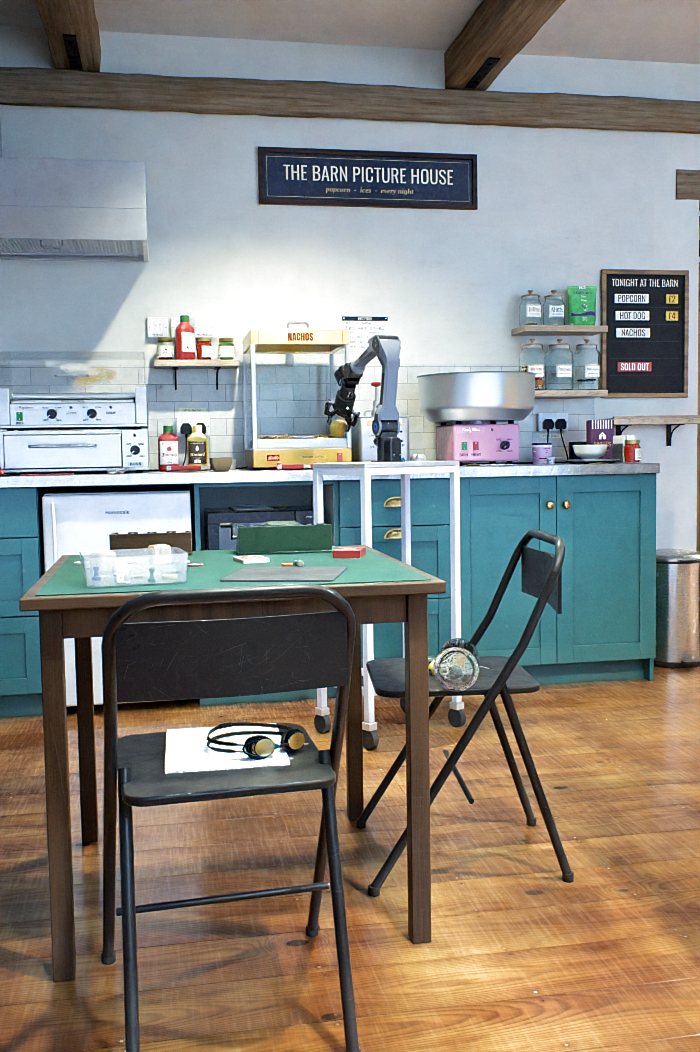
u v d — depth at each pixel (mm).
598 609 4208
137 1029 1582
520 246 4677
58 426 3911
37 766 3253
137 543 2512
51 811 1895
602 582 4203
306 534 2539
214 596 1541
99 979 1927
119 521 3840
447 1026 1751
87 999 1857
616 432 4816
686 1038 1704
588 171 4712
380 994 1857
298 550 2538
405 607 2002
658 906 2193
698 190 4805
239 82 4343
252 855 2507
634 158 4747
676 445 4882
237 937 2085
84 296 4347
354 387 3780
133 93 4264
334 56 4468
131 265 4373
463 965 1956
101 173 3886
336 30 4319
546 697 4038
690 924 2108
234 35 4353
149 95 4277
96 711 3937
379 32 4347
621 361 4790
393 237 4569
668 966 1940
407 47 4514
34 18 4150
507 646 4147
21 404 3881
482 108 4533
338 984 1895
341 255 4532
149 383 4412
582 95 4620
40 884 2358
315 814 2782
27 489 3760
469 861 2448
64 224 3874
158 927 2135
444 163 4578
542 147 4664
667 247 4806
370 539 3326
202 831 2671
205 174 4403
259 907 2220
